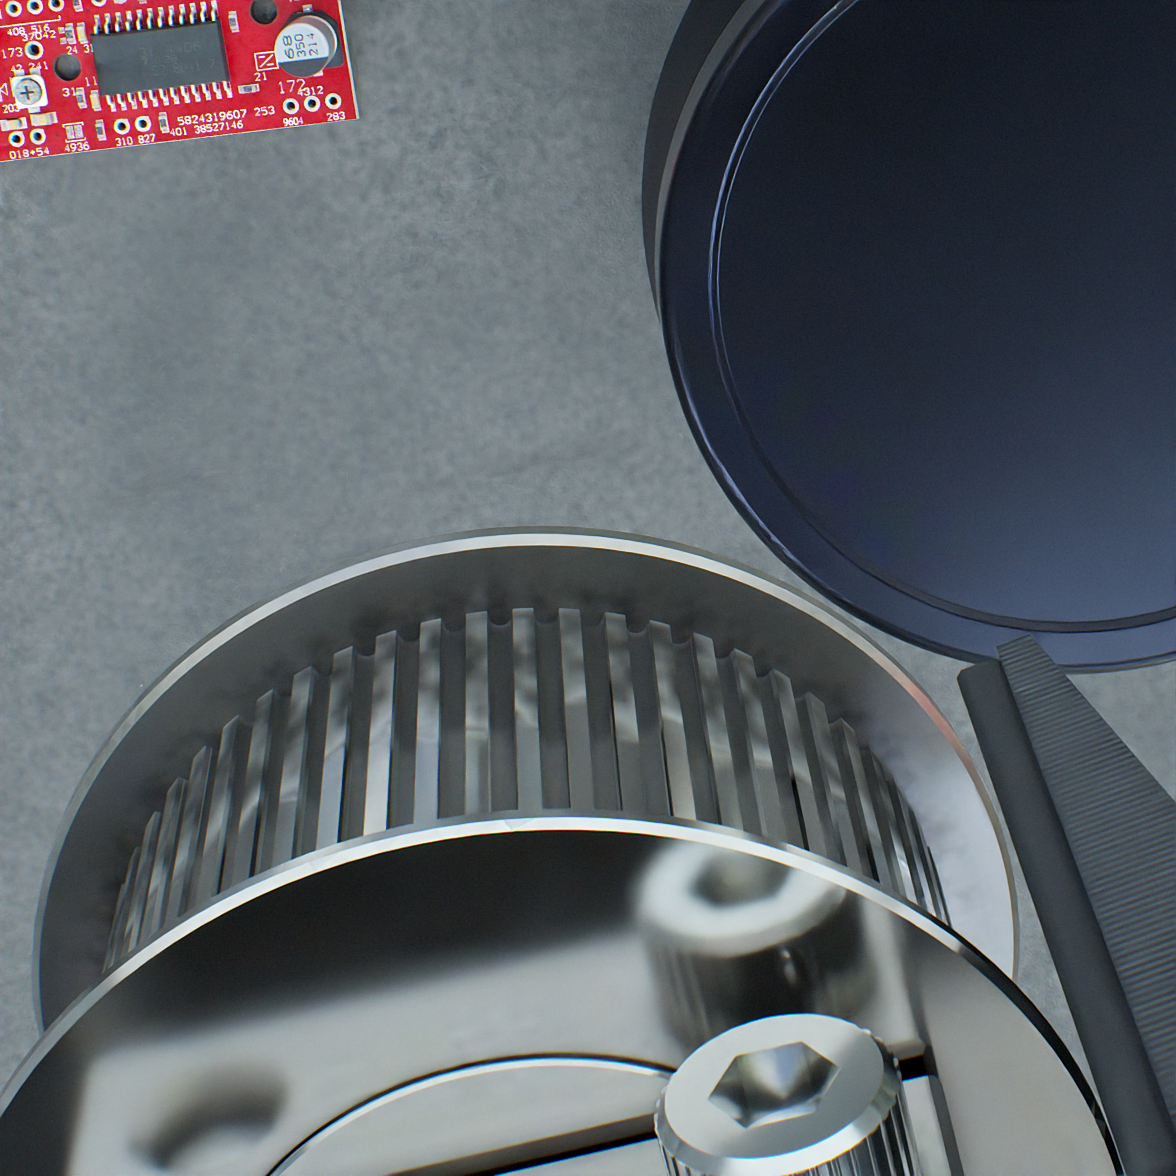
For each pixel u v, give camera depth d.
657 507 0.358
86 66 0.344
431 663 0.120
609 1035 0.105
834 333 0.288
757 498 0.292
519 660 0.120
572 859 0.102
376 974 0.103
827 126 0.283
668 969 0.104
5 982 0.376
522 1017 0.104
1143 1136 0.095
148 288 0.352
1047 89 0.282
